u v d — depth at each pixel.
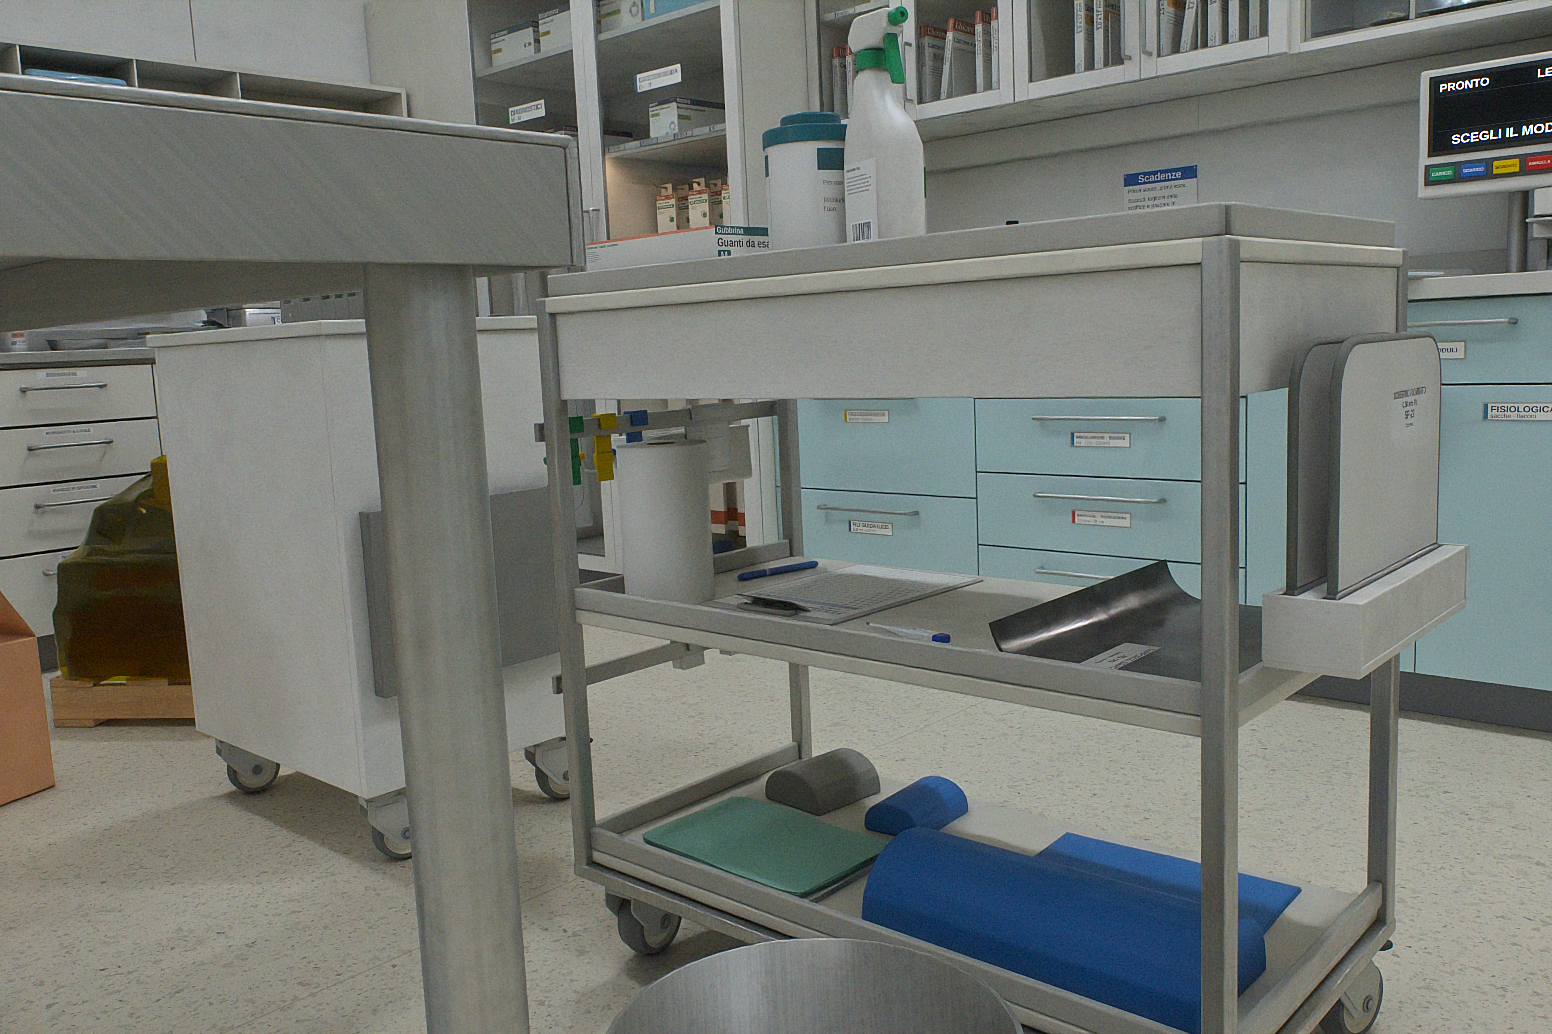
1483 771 2.297
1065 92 3.168
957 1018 0.959
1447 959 1.638
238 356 2.132
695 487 1.632
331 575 2.013
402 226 0.331
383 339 0.363
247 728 2.299
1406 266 1.344
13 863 2.181
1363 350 1.083
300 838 2.235
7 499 3.423
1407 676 2.656
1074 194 3.600
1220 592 1.046
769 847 1.627
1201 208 1.027
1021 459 3.137
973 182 3.818
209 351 2.204
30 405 3.451
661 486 1.611
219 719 2.377
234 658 2.297
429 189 0.336
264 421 2.099
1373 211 3.074
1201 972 1.103
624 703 2.990
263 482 2.130
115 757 2.752
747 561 1.905
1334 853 1.976
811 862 1.576
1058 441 3.060
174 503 2.387
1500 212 2.893
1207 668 1.062
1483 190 2.617
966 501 3.263
